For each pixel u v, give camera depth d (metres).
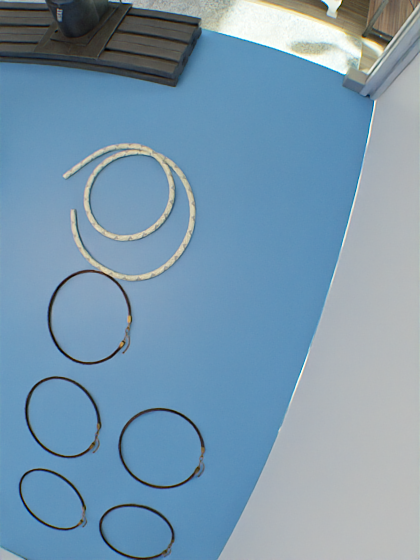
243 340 0.458
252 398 0.455
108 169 0.464
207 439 0.453
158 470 0.450
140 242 0.461
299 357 0.458
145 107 0.468
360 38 1.261
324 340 0.417
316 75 0.472
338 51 1.246
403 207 0.310
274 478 0.395
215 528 0.447
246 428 0.454
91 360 0.455
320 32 1.249
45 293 0.458
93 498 0.447
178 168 0.458
